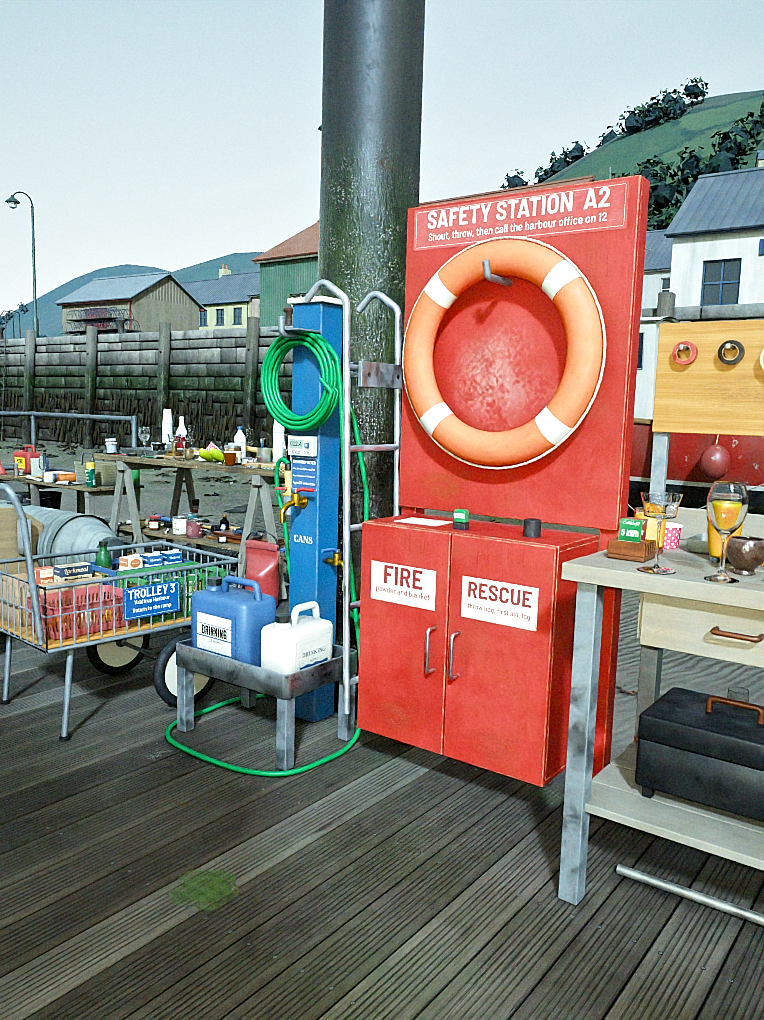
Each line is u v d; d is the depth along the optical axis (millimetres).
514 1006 1661
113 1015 1604
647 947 1859
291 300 2962
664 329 2271
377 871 2127
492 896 2032
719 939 1891
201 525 5609
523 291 2478
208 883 2053
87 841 2232
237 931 1869
